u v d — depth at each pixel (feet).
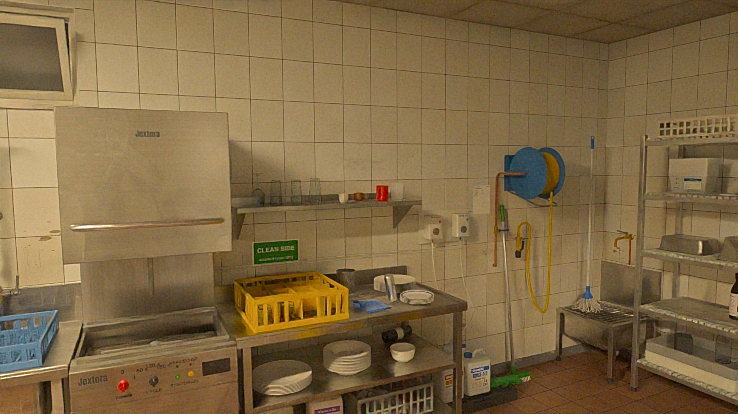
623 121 13.505
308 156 10.085
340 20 10.181
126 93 8.518
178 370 6.884
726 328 9.820
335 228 10.471
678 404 11.083
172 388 6.865
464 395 10.962
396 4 10.356
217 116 6.922
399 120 10.975
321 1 9.968
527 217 12.900
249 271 9.712
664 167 12.510
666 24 11.900
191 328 8.975
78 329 7.887
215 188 6.982
